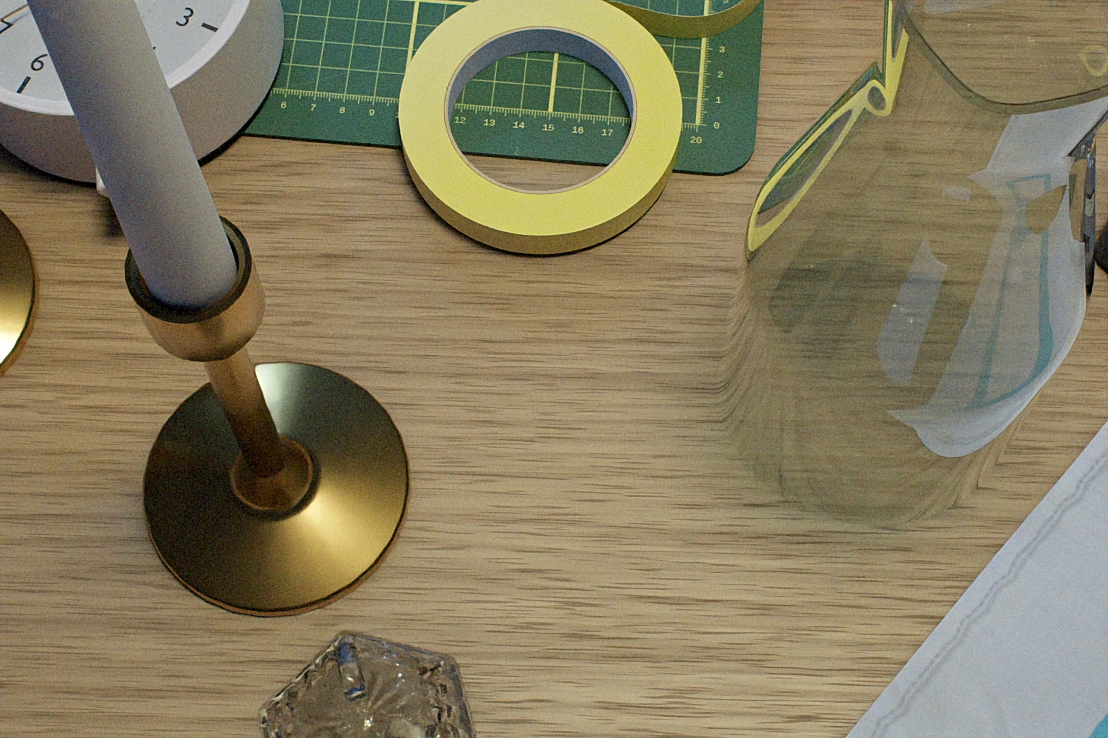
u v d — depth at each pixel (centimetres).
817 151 67.5
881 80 68.6
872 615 61.4
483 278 65.6
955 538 62.4
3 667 60.5
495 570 61.8
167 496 61.9
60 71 37.3
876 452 63.4
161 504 61.9
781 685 60.6
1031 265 66.0
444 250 66.0
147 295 48.1
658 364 64.5
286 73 68.2
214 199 66.6
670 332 65.0
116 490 62.7
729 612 61.4
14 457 63.1
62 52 36.3
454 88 66.9
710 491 62.9
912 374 64.5
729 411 63.9
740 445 63.5
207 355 48.4
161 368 64.3
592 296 65.4
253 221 66.3
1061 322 65.2
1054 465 63.3
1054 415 64.0
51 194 66.6
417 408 63.9
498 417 63.8
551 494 62.8
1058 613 61.4
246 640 60.9
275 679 60.5
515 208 64.7
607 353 64.7
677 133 65.8
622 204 64.8
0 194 66.6
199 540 61.3
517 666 60.7
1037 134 67.9
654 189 65.4
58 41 36.0
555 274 65.7
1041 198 66.9
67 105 61.9
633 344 64.8
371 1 69.3
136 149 39.6
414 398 64.0
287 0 69.3
